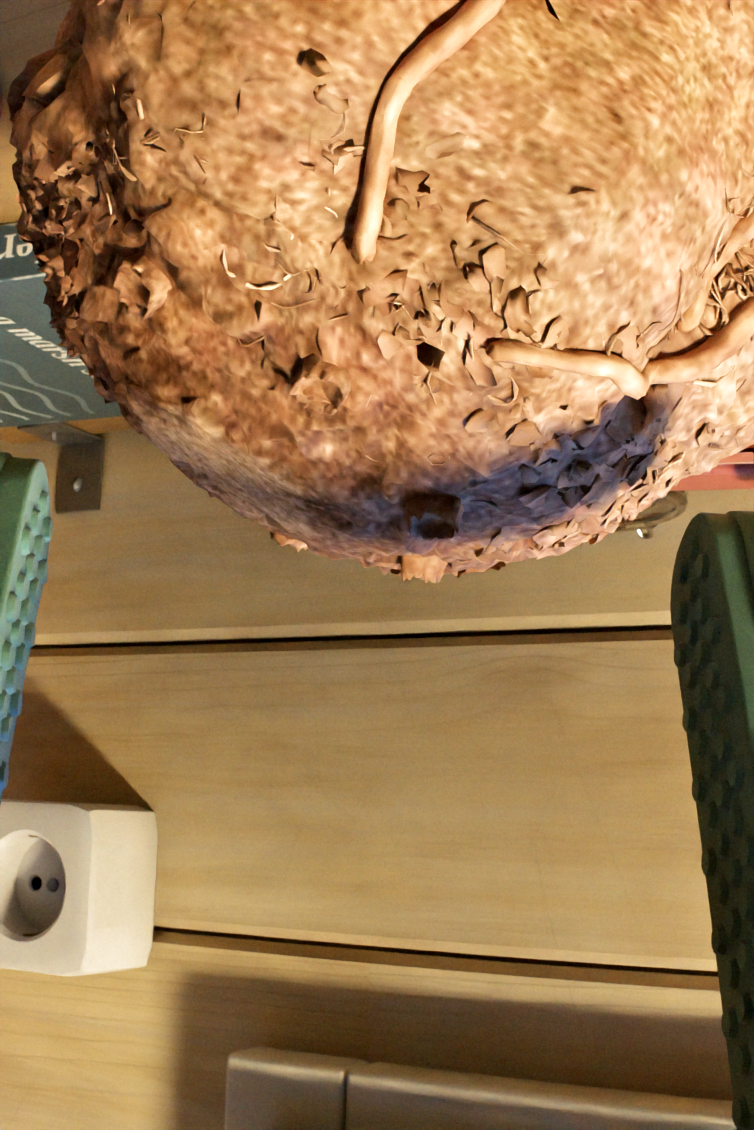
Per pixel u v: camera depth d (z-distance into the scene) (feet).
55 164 0.541
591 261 0.476
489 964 1.573
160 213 0.491
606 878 1.517
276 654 1.768
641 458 0.567
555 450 0.532
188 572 1.855
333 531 0.611
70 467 1.975
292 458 0.552
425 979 1.596
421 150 0.469
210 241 0.491
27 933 1.726
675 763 1.504
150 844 1.785
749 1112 0.392
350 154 0.470
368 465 0.544
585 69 0.471
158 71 0.466
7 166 1.120
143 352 0.553
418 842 1.630
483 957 1.590
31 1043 1.843
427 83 0.459
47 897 1.770
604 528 0.616
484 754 1.611
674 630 0.511
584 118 0.468
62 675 1.926
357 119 0.464
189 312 0.523
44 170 0.545
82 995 1.817
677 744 1.507
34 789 1.914
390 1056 1.598
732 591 0.459
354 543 0.625
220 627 1.815
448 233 0.479
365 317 0.492
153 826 1.798
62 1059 1.815
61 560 1.963
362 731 1.691
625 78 0.474
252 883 1.725
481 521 0.573
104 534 1.935
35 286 1.228
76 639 1.936
